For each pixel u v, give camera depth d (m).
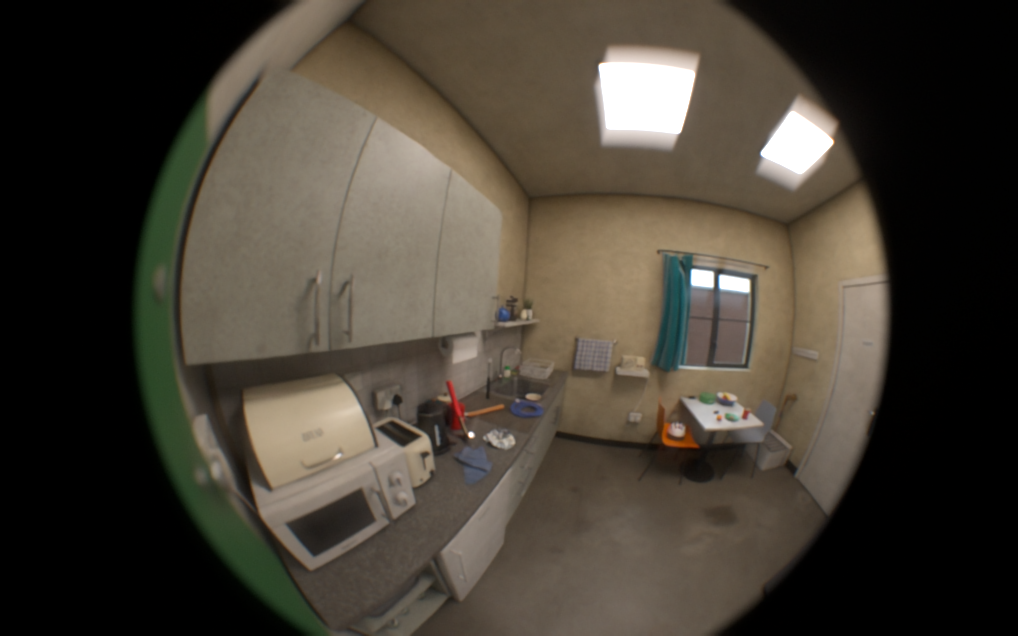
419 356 1.107
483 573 0.648
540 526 1.078
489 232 1.093
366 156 0.409
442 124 0.992
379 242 0.525
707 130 0.713
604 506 1.215
